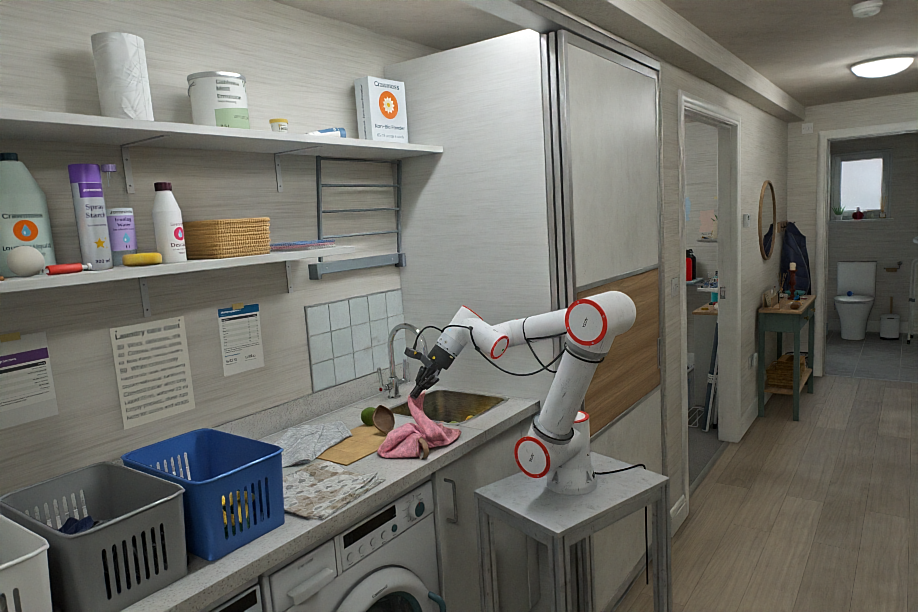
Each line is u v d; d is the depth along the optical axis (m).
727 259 3.988
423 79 2.382
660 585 1.910
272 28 2.056
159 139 1.588
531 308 2.259
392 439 1.829
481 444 2.060
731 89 3.577
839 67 3.725
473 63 2.244
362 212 2.418
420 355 1.864
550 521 1.656
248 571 1.293
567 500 1.769
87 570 1.100
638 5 2.120
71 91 1.575
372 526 1.650
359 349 2.418
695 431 4.391
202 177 1.871
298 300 2.180
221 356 1.943
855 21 2.743
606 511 1.706
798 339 4.375
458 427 2.048
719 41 2.939
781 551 2.837
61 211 1.565
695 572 2.718
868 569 2.661
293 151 2.016
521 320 1.883
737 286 3.994
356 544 1.604
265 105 2.043
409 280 2.577
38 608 1.043
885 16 2.694
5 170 1.383
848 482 3.471
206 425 1.909
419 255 2.526
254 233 1.753
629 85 2.468
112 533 1.130
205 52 1.866
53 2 1.536
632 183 2.528
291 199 2.141
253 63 2.001
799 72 3.799
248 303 2.016
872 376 5.428
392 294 2.561
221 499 1.311
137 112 1.554
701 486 3.536
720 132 3.908
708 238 4.280
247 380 2.022
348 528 1.589
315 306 2.237
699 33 2.712
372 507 1.589
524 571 2.324
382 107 2.295
